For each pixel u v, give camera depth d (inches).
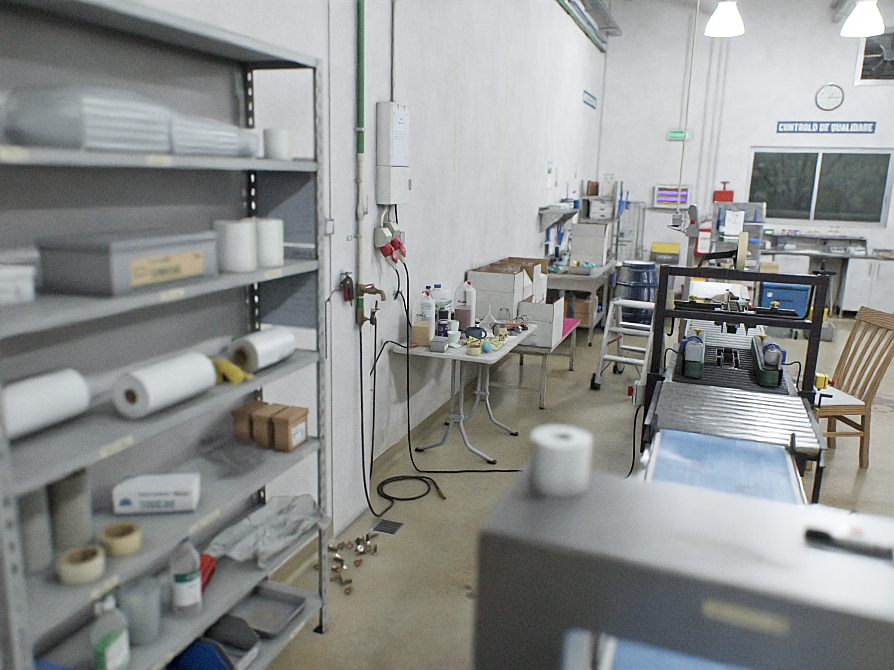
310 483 130.90
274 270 89.74
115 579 69.50
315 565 130.19
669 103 420.91
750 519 52.01
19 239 70.69
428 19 174.70
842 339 339.76
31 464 61.78
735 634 44.40
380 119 153.59
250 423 102.26
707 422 128.95
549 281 313.32
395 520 149.72
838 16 368.56
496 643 50.59
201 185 94.92
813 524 51.52
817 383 154.52
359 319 139.90
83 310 62.65
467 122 209.09
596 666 67.66
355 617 116.67
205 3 92.11
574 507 53.11
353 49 128.88
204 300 97.87
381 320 166.81
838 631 42.18
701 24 406.98
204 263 78.96
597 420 215.52
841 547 48.35
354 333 140.75
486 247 239.70
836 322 381.86
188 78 90.59
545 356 221.07
